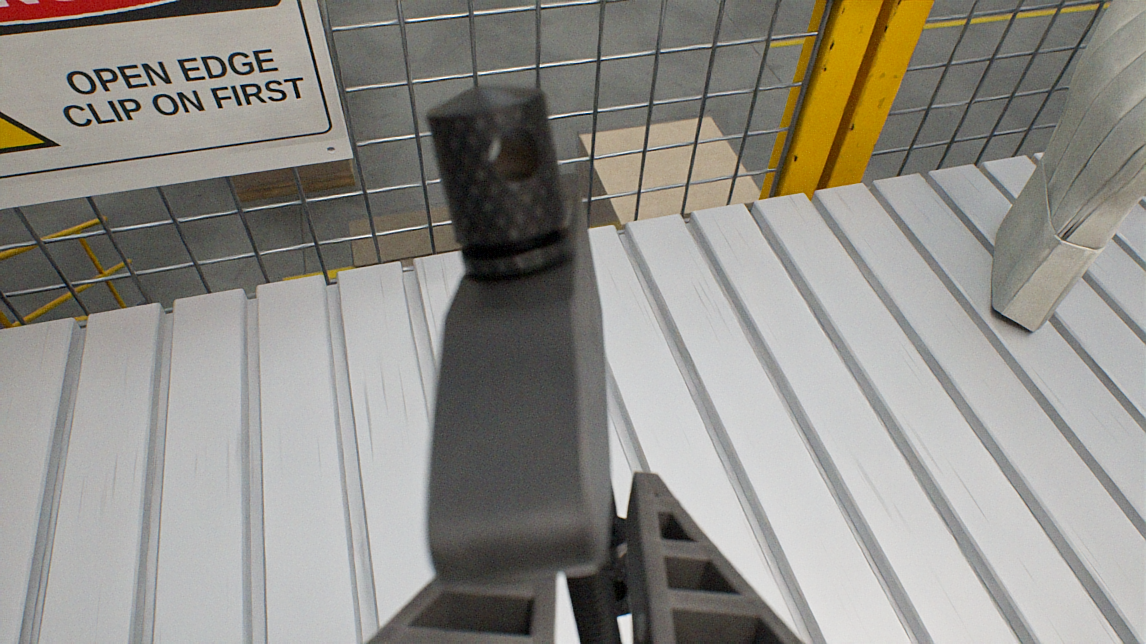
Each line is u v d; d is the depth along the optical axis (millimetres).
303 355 455
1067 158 443
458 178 75
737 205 558
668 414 438
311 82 533
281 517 388
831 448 427
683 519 114
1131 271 530
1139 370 473
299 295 485
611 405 455
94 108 502
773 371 471
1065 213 437
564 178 118
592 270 113
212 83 511
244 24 482
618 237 531
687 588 110
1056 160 461
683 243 530
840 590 375
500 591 98
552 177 77
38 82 476
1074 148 434
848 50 655
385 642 88
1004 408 450
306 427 423
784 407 445
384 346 461
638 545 111
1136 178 392
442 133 74
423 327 488
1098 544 396
